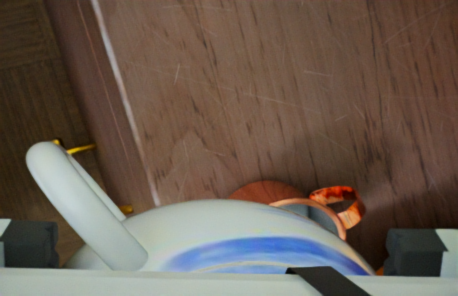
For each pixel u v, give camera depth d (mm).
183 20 432
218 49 440
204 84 444
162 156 449
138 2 425
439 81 470
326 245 213
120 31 427
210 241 203
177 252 201
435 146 481
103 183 1286
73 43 840
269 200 432
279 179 467
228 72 444
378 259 493
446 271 198
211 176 458
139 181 657
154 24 430
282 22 443
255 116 454
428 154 481
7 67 1211
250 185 458
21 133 1240
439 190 489
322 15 446
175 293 155
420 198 488
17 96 1225
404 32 458
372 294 156
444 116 477
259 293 155
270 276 164
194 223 208
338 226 432
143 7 426
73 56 906
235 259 199
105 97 695
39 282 157
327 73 456
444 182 488
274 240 206
